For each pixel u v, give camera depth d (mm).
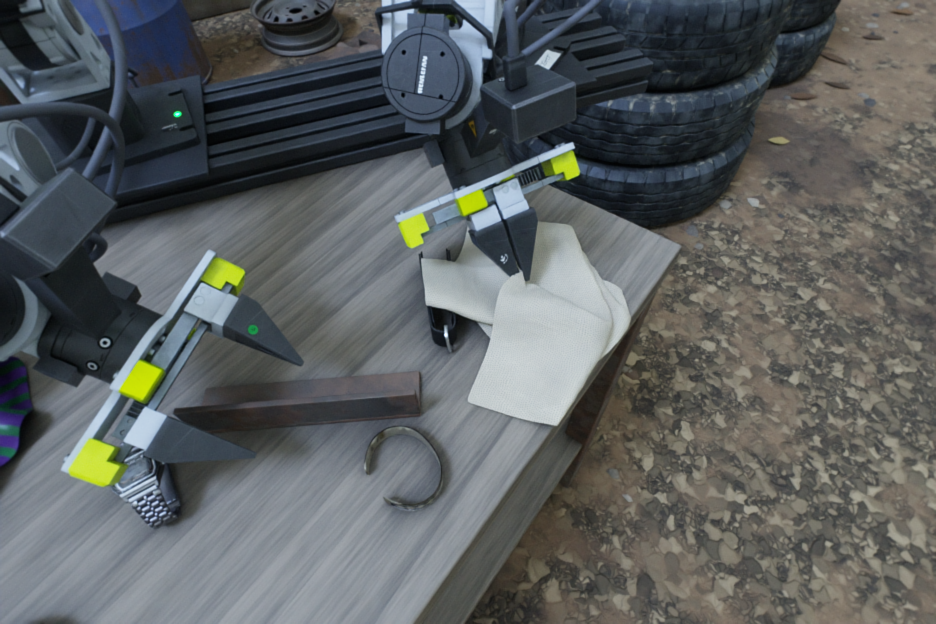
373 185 578
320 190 577
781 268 1385
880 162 1624
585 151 1334
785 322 1283
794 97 1839
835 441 1100
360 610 332
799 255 1410
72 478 391
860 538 986
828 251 1414
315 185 582
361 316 471
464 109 377
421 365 438
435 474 382
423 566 346
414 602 333
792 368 1206
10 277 280
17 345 286
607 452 1103
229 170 554
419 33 323
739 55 1153
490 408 411
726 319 1294
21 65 456
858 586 939
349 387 422
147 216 562
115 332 317
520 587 958
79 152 481
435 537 356
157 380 320
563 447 863
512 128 289
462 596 739
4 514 376
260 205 565
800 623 908
